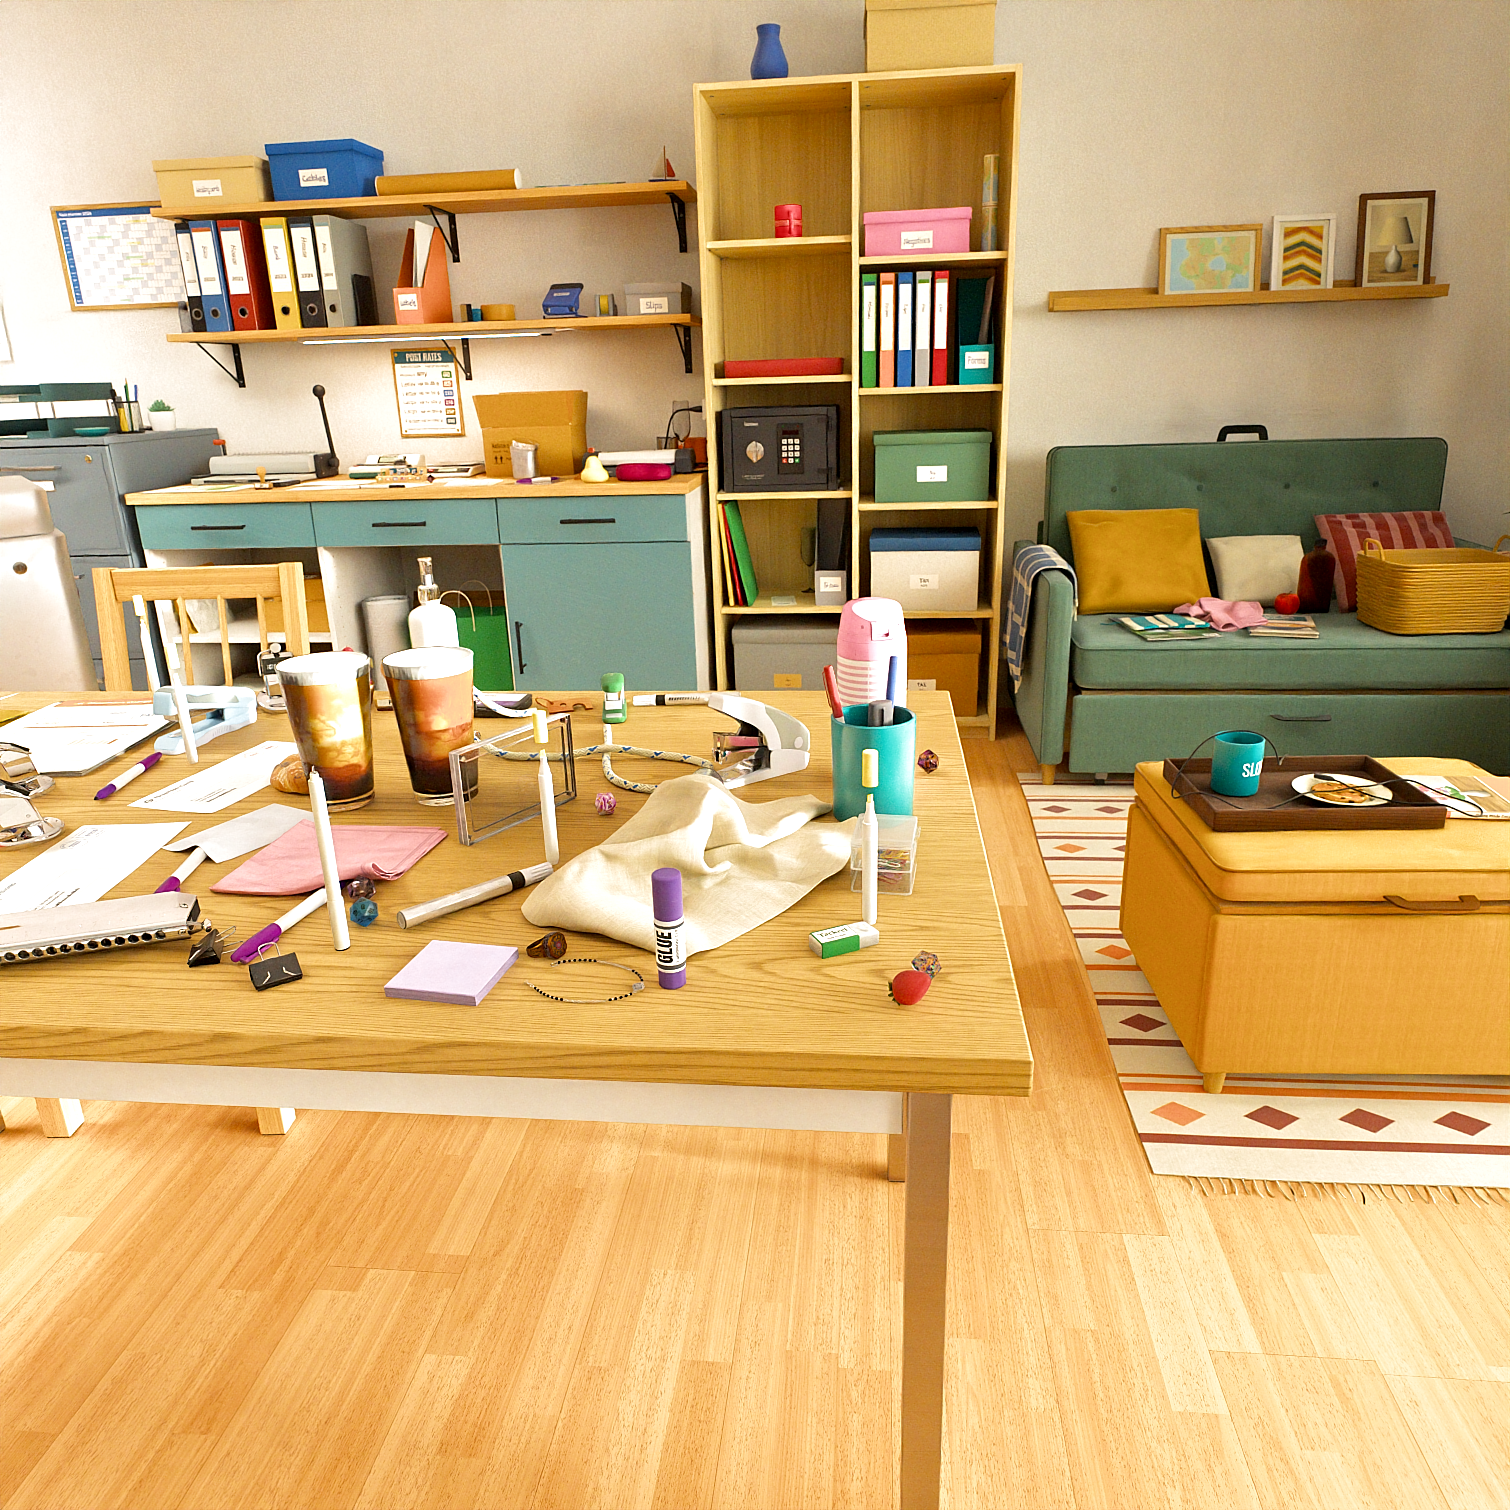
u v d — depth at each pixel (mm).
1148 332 3537
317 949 850
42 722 1439
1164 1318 1409
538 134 3540
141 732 1383
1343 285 3425
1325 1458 1223
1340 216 3378
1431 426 3538
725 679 3712
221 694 1378
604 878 895
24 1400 1345
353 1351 1399
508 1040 725
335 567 3515
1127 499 3505
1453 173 3312
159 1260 1556
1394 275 3362
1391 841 1725
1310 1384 1312
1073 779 3241
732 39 3398
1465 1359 1338
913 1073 698
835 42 3372
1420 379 3498
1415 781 1858
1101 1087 1863
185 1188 1695
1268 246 3424
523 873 939
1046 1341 1381
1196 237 3422
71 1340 1428
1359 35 3227
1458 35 3202
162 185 3473
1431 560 3120
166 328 3860
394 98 3550
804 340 3627
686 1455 1250
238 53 3556
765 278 3579
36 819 1073
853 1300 1451
